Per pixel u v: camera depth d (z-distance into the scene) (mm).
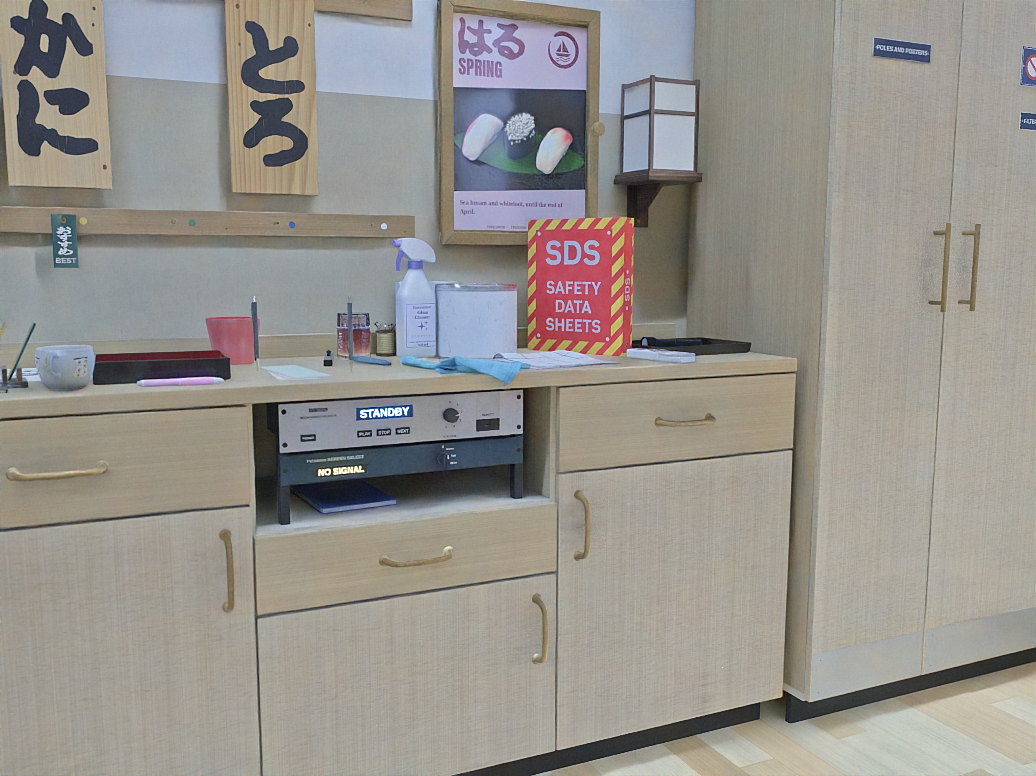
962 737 2256
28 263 1935
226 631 1696
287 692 1757
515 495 1957
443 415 1862
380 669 1829
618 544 2024
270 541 1709
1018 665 2655
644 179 2334
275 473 2165
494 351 2145
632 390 1992
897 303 2207
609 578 2025
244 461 1672
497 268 2370
